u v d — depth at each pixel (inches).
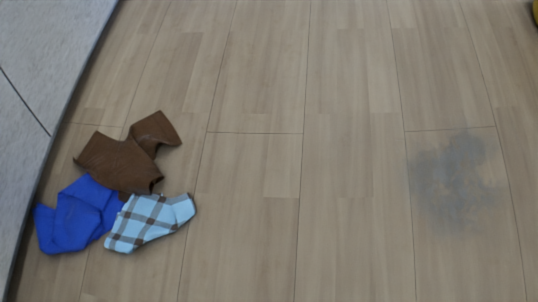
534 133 29.81
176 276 23.86
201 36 40.35
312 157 30.35
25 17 26.49
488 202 26.28
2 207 21.64
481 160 28.80
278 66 36.97
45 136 28.42
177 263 24.57
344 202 27.58
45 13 29.19
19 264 23.15
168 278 23.72
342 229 26.13
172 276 23.85
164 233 25.65
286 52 38.10
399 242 25.06
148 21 42.61
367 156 30.08
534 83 33.39
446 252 24.09
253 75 36.40
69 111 34.35
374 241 25.30
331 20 40.75
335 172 29.33
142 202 27.61
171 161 30.55
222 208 27.66
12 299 20.85
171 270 24.17
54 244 23.90
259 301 22.67
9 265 20.72
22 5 26.06
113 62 38.59
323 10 41.86
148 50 39.46
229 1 43.89
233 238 25.98
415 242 24.92
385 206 27.09
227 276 23.96
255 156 30.67
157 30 41.47
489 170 28.10
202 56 38.41
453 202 26.69
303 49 38.24
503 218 25.19
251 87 35.46
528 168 27.70
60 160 30.50
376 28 39.58
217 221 26.93
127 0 45.65
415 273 23.32
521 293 20.93
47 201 27.56
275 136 31.86
